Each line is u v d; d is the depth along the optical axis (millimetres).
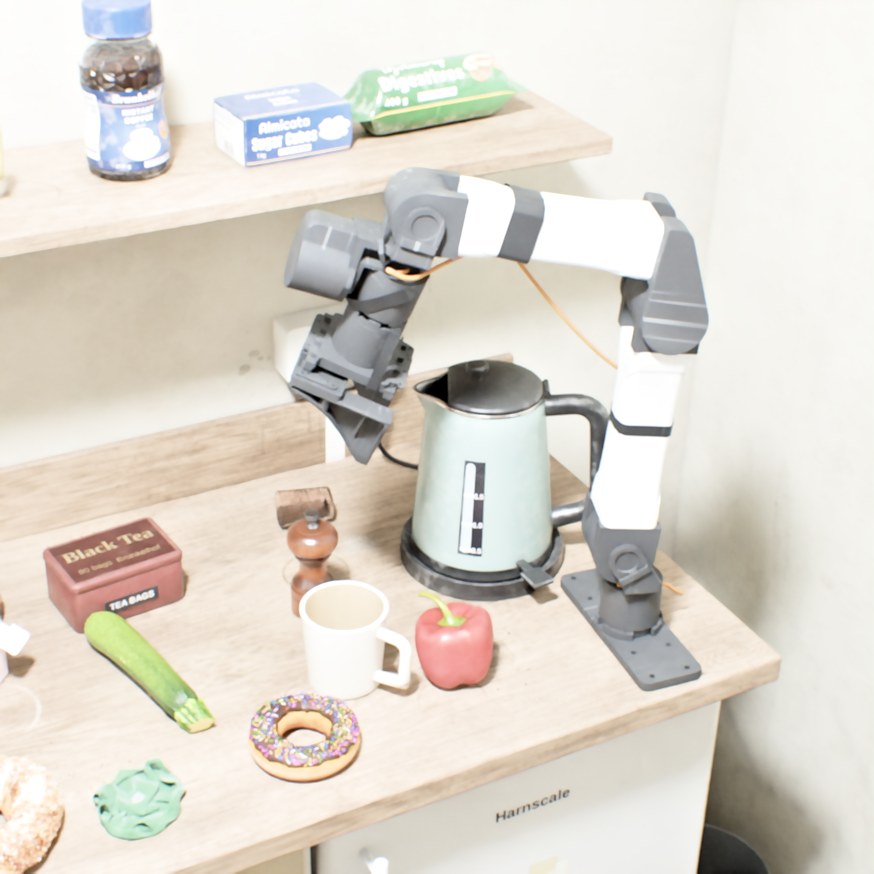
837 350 1937
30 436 1766
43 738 1516
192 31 1642
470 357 2014
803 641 2129
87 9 1463
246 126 1553
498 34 1818
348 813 1449
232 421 1871
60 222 1445
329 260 1402
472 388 1672
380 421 1474
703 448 2237
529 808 1642
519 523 1704
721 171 2062
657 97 1968
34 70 1582
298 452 1938
